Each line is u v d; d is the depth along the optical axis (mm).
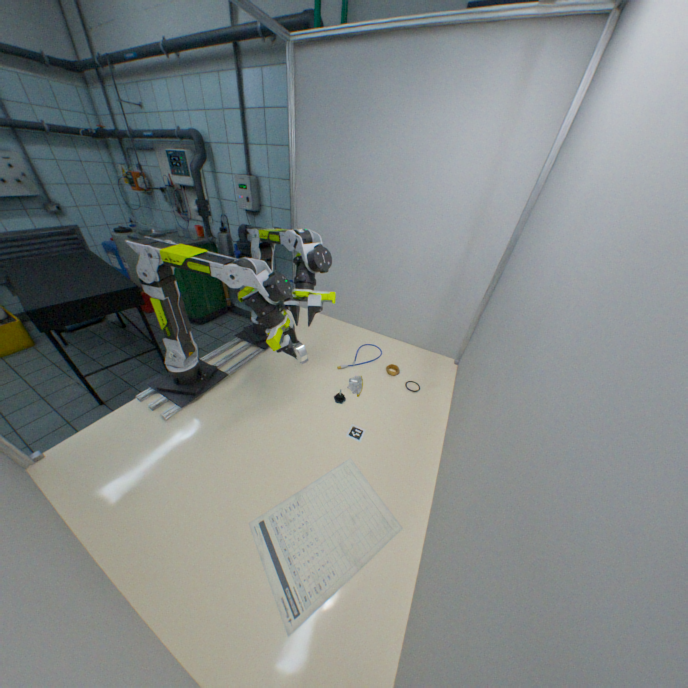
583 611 137
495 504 292
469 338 1024
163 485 575
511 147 696
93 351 2069
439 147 775
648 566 115
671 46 256
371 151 871
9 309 2210
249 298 566
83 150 2294
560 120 625
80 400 1643
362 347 1139
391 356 1100
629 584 119
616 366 187
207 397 811
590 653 123
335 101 844
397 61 717
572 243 352
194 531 508
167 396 766
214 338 2392
